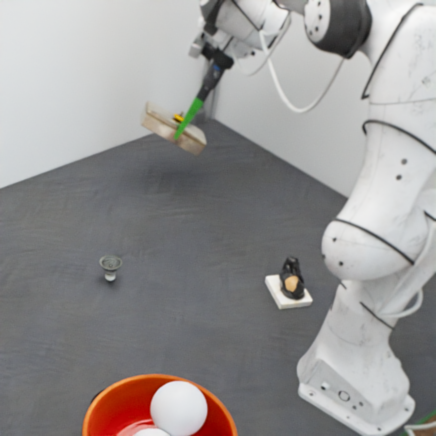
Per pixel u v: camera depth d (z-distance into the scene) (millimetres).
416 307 1028
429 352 1253
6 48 1400
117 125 1730
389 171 871
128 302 1348
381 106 851
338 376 1114
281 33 1105
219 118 1866
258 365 1229
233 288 1378
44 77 1503
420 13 796
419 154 849
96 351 1253
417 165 855
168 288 1378
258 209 1575
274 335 1284
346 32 844
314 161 1647
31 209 1573
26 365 1228
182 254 1456
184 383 1018
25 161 1628
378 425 1124
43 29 1422
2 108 1491
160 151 1758
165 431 1017
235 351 1254
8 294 1364
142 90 1702
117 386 1082
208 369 1222
